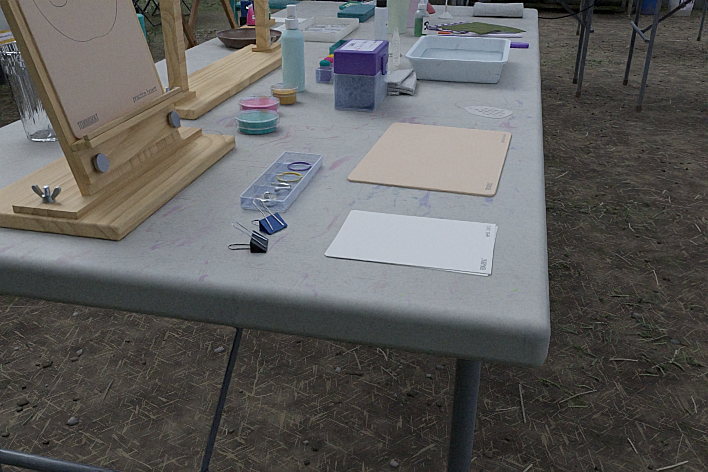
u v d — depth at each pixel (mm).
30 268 614
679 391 1612
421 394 1597
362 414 1533
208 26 6327
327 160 854
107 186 708
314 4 2170
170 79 1048
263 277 586
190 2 7726
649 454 1426
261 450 1431
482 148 890
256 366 1690
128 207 679
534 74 1293
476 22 1825
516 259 619
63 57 670
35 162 842
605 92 4180
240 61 1307
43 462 869
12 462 877
